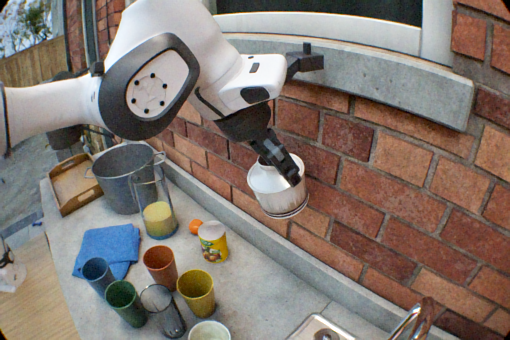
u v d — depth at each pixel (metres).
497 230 0.285
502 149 0.248
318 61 0.353
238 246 0.799
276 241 0.699
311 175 0.566
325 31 0.465
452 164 0.324
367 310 0.539
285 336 0.542
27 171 2.996
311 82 0.432
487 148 0.268
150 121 0.233
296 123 0.532
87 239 0.742
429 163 0.355
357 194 0.487
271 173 0.461
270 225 0.736
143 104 0.224
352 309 0.577
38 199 2.430
